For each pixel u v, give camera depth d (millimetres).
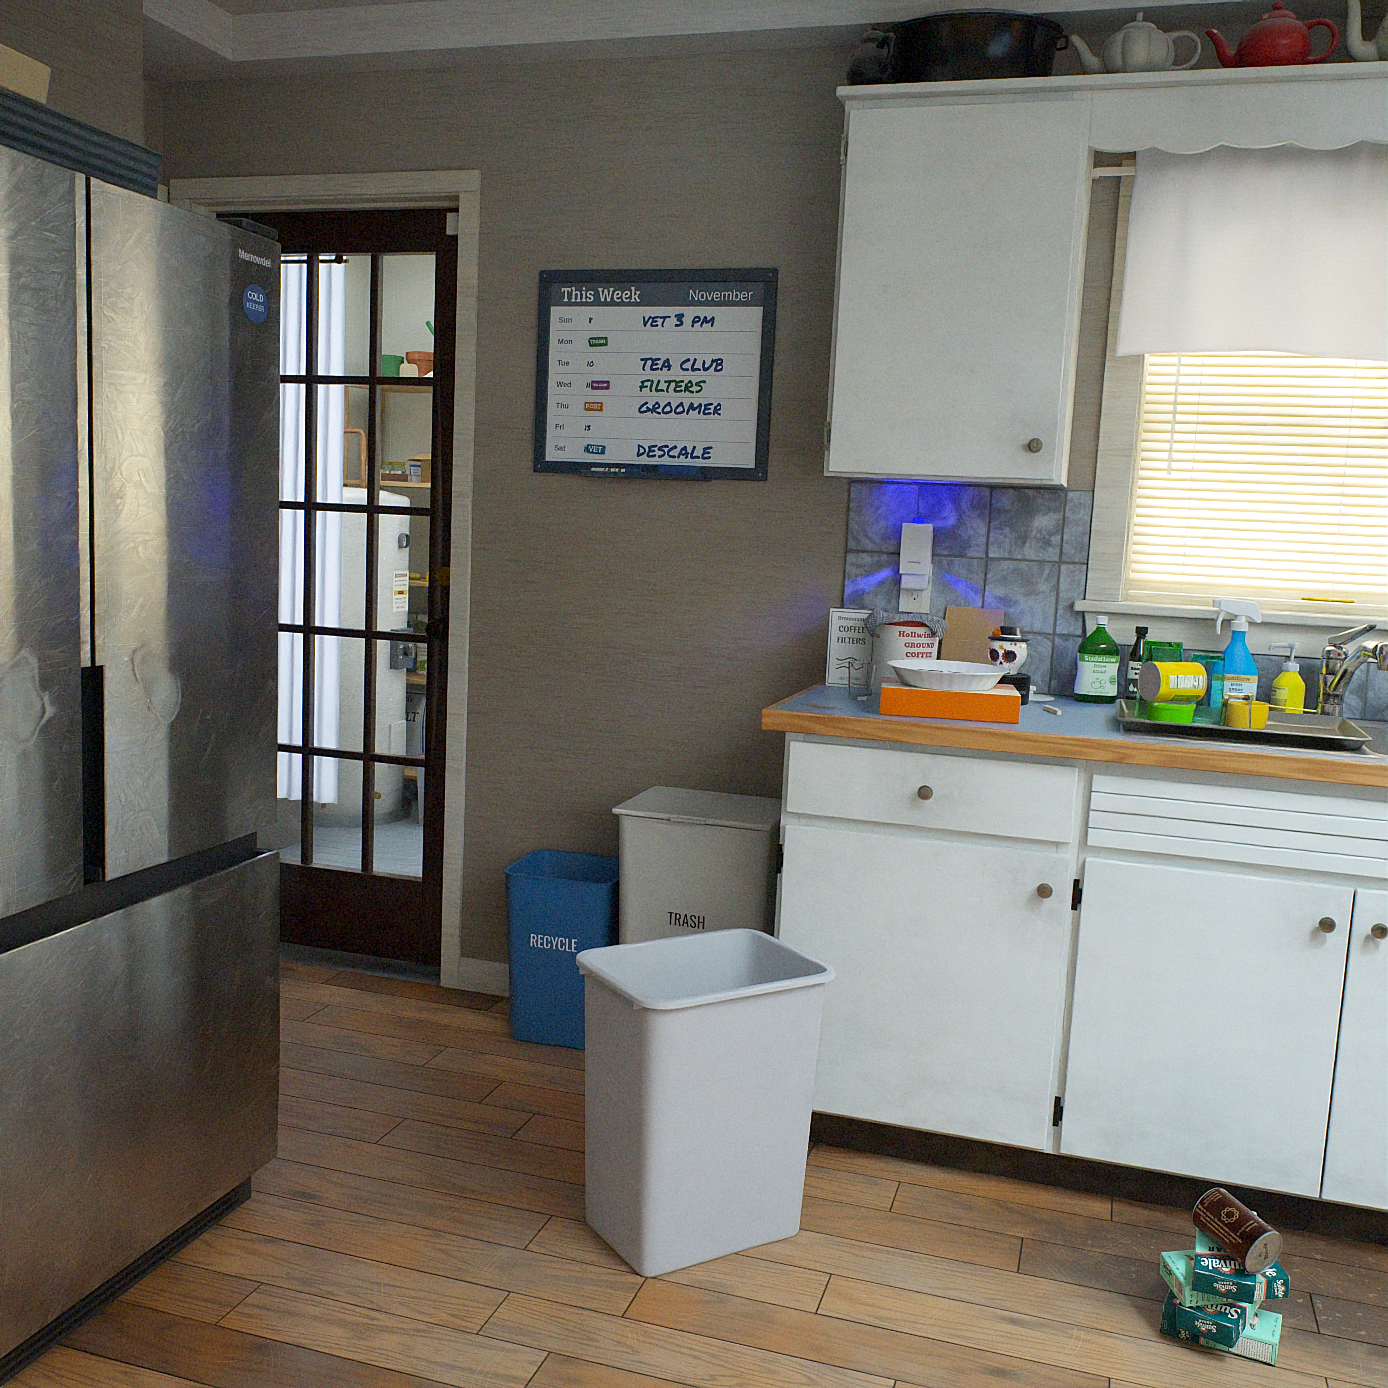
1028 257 2735
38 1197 1911
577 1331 2162
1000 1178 2741
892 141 2788
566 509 3436
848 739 2664
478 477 3498
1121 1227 2569
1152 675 2625
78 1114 1975
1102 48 2688
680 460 3323
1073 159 2690
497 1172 2667
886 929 2663
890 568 3202
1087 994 2562
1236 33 2870
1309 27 2583
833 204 3156
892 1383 2069
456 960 3657
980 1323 2236
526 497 3465
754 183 3205
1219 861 2484
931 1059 2665
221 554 2179
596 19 3141
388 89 3452
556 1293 2264
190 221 2042
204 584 2145
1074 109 2679
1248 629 2978
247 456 2225
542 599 3483
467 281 3430
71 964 1940
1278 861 2435
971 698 2633
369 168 3492
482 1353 2094
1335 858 2407
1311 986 2442
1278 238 2784
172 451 2047
